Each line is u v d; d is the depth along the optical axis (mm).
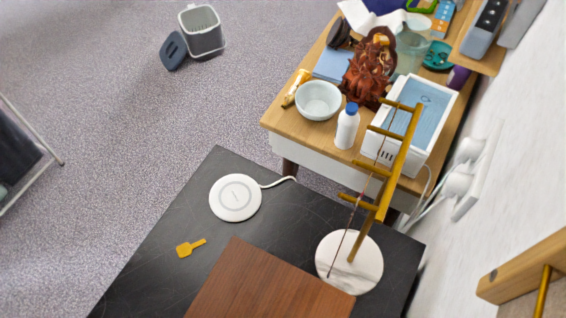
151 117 1972
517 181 418
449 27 1188
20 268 1595
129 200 1743
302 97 1029
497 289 266
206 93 2046
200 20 2177
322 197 721
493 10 865
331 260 648
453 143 1079
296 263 660
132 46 2228
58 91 2068
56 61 2178
